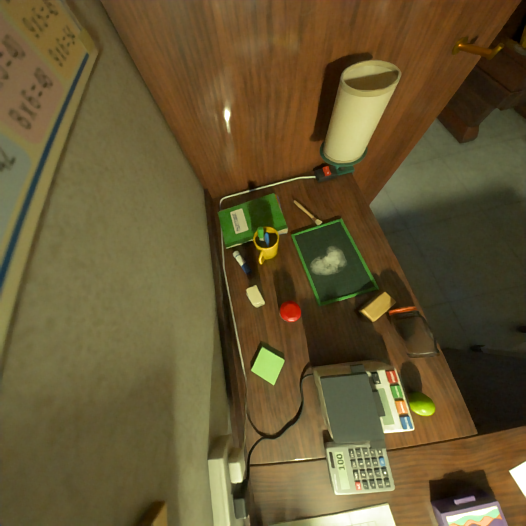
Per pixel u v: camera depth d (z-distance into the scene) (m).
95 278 0.162
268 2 0.282
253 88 0.395
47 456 0.100
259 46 0.332
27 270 0.114
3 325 0.095
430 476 0.340
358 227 0.551
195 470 0.236
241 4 0.280
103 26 0.251
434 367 0.401
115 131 0.234
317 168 0.655
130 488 0.144
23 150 0.122
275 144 0.537
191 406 0.266
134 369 0.181
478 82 1.156
